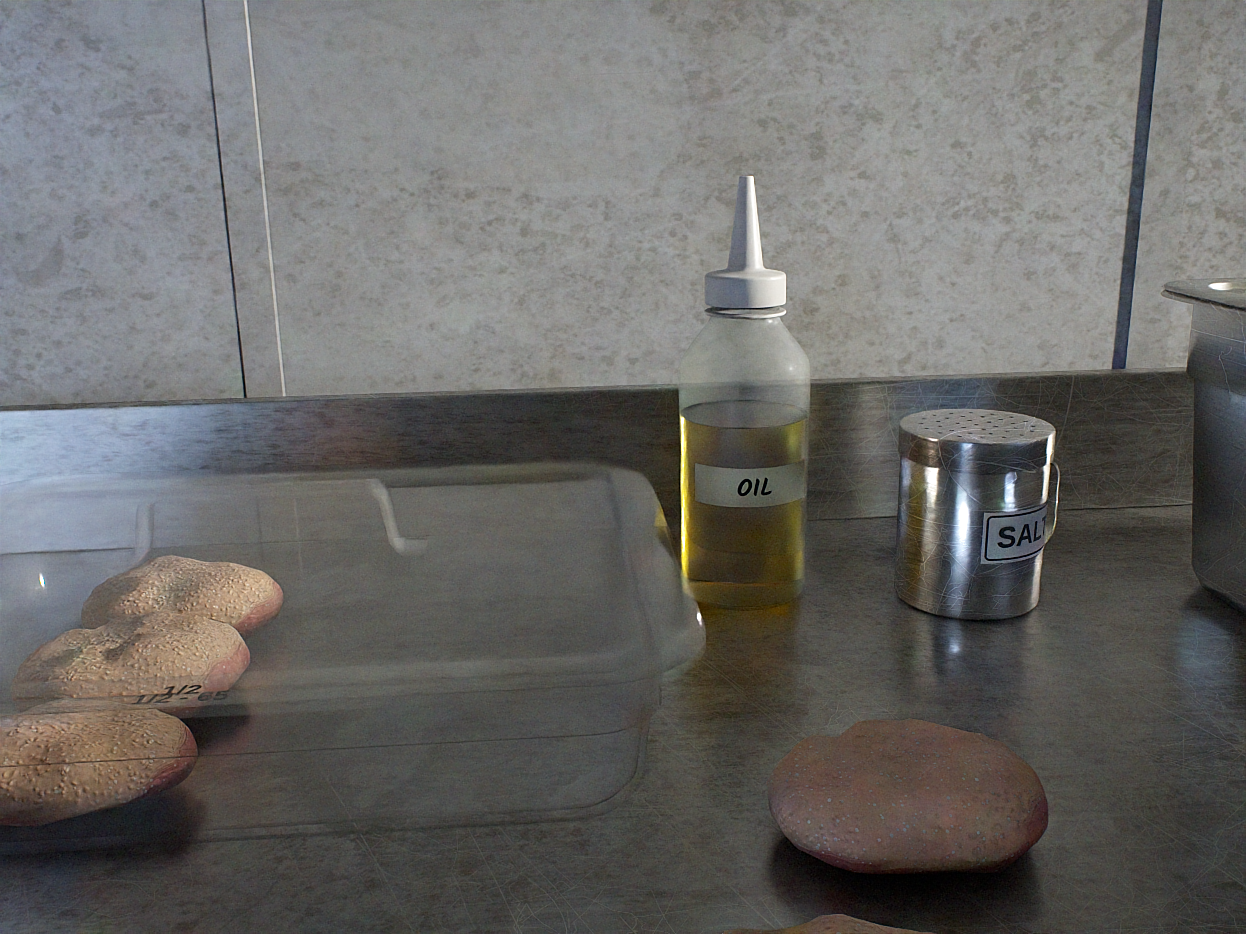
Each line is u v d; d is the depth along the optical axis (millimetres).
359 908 350
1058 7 672
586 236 687
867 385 678
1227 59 688
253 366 692
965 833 348
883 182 691
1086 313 723
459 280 688
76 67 641
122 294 675
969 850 348
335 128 659
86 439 651
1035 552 548
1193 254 718
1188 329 731
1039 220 705
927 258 706
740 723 457
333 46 648
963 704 469
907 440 550
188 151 657
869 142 685
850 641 530
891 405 682
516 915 345
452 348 698
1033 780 371
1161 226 710
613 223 686
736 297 534
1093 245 712
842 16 664
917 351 721
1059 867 363
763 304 535
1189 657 507
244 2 638
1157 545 646
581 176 677
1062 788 407
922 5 666
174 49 642
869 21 666
